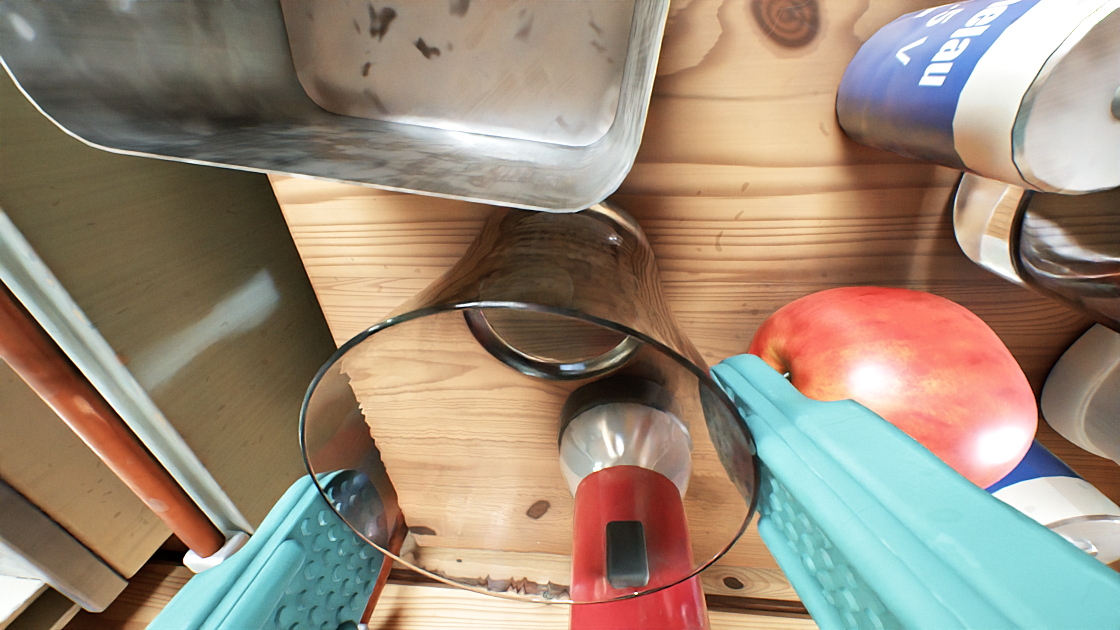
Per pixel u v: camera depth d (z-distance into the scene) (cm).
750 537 23.3
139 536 24.2
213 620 5.6
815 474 5.1
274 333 18.1
